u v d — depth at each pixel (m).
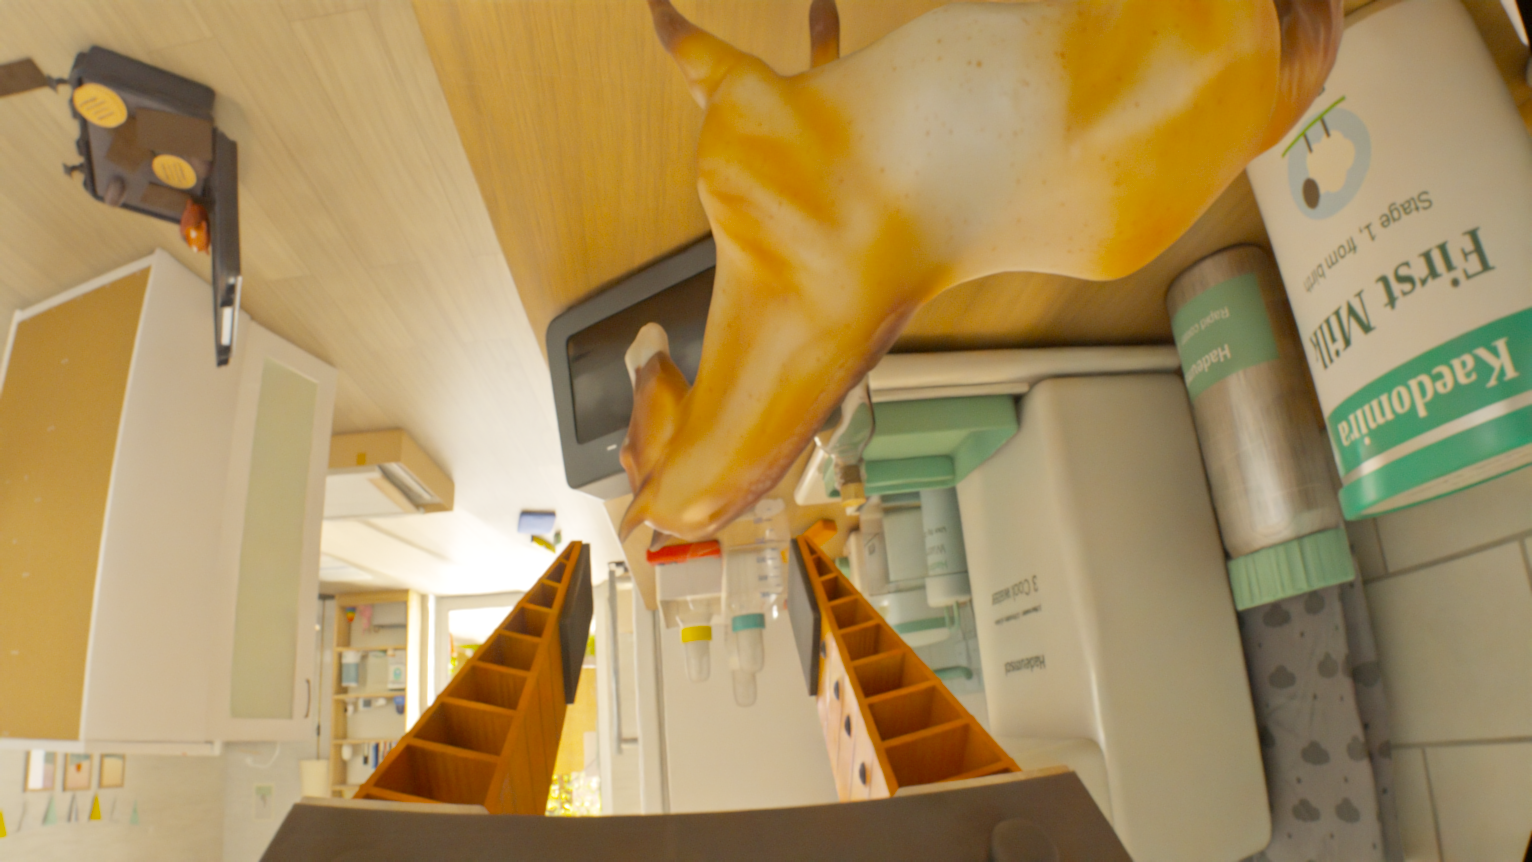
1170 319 0.470
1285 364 0.356
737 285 0.151
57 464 1.433
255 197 1.498
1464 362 0.187
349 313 2.010
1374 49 0.216
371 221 1.665
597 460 0.355
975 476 0.573
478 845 0.051
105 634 1.306
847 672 0.108
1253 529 0.354
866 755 0.095
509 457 3.266
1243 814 0.390
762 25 0.230
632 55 0.234
